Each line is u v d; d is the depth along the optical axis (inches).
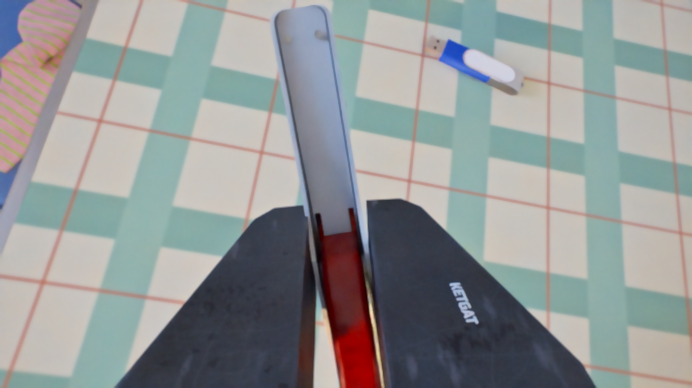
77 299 9.70
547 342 3.25
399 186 11.64
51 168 10.40
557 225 12.04
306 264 4.30
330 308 4.43
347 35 12.71
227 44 12.03
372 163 11.71
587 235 12.09
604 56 13.96
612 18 14.46
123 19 11.75
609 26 14.34
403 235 4.41
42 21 23.49
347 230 5.13
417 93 12.53
